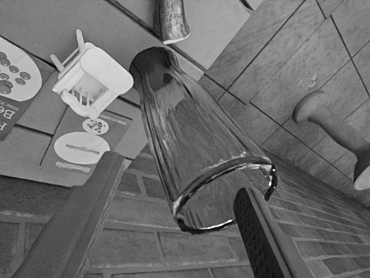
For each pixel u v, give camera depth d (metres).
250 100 1.466
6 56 0.231
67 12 0.228
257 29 1.157
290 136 1.886
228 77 1.289
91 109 0.212
